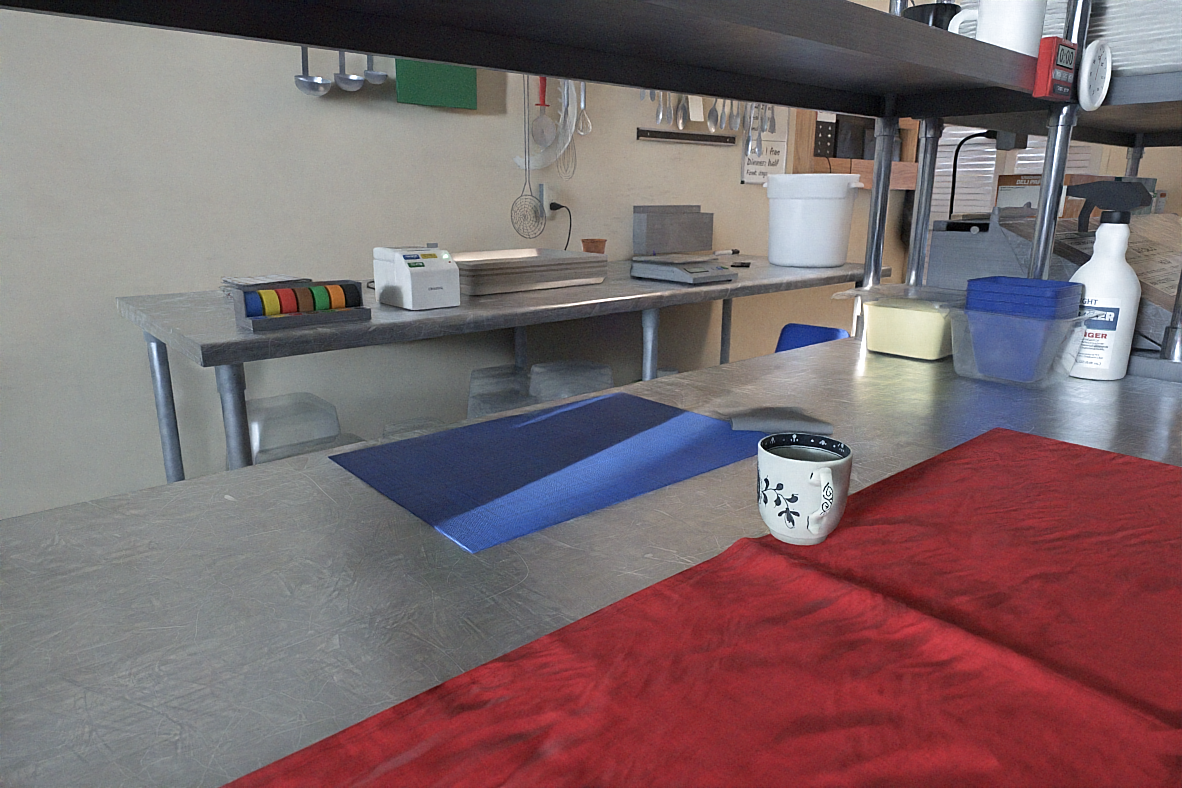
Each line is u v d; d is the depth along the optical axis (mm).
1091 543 572
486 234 2468
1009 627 461
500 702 391
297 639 446
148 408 1921
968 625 460
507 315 1641
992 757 354
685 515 621
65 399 1801
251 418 2093
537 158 2527
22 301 1711
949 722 378
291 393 2152
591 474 707
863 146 3705
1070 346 1093
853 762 351
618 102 2719
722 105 3074
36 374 1754
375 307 1660
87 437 1846
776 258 2650
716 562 540
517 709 386
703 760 351
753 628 458
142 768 346
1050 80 921
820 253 2569
